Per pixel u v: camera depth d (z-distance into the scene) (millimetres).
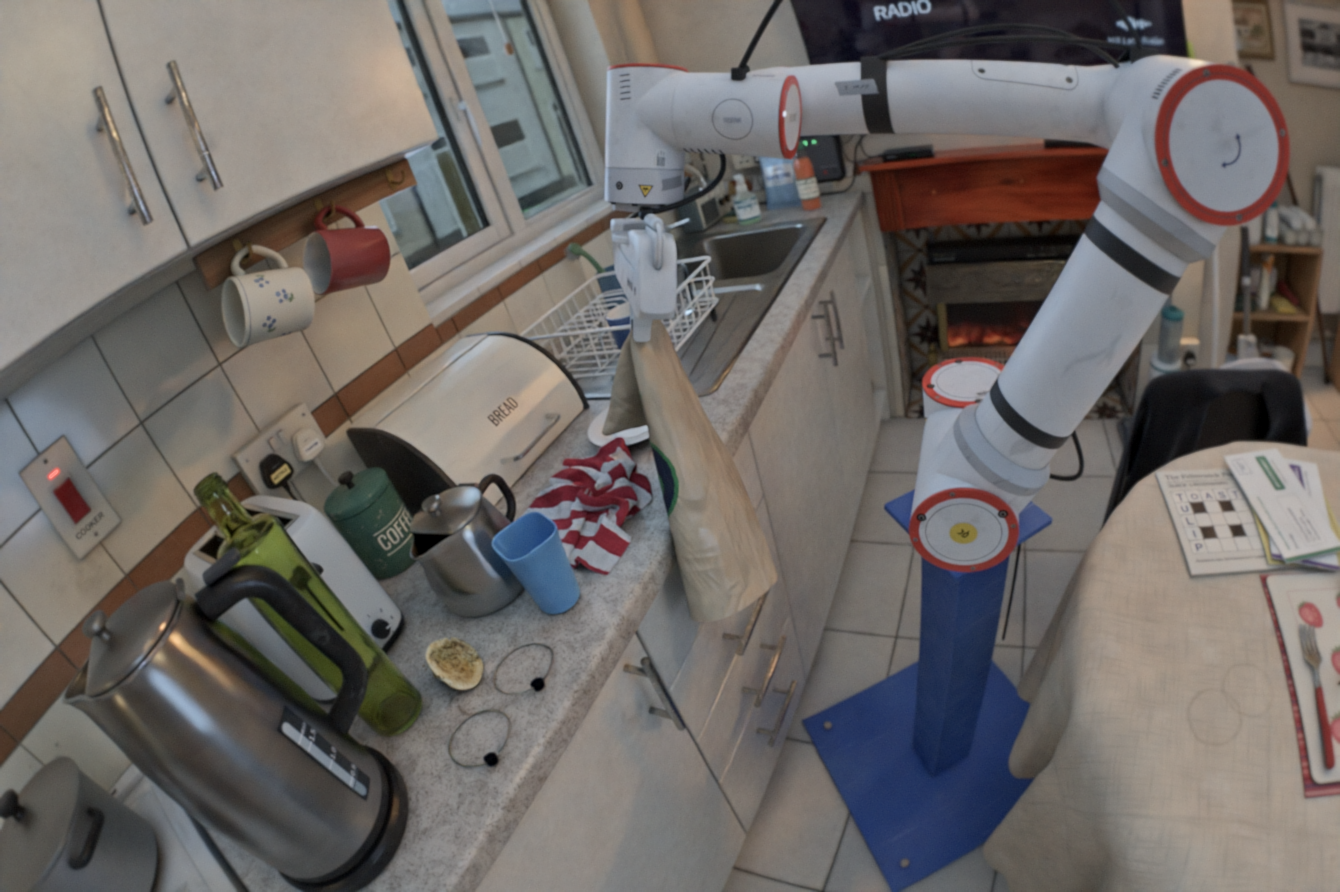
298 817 337
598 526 694
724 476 690
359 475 772
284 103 521
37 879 245
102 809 368
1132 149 297
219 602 346
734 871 1055
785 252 1667
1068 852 424
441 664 550
